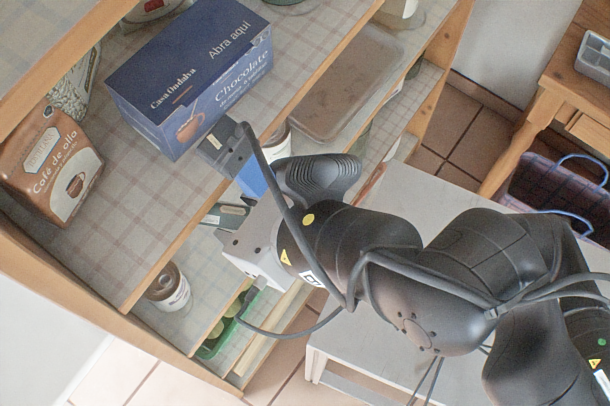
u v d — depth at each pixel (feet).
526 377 1.130
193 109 1.755
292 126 3.206
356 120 3.226
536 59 5.488
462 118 6.500
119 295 1.707
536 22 5.105
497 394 1.175
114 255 1.755
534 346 1.163
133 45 2.059
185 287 2.743
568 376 1.128
